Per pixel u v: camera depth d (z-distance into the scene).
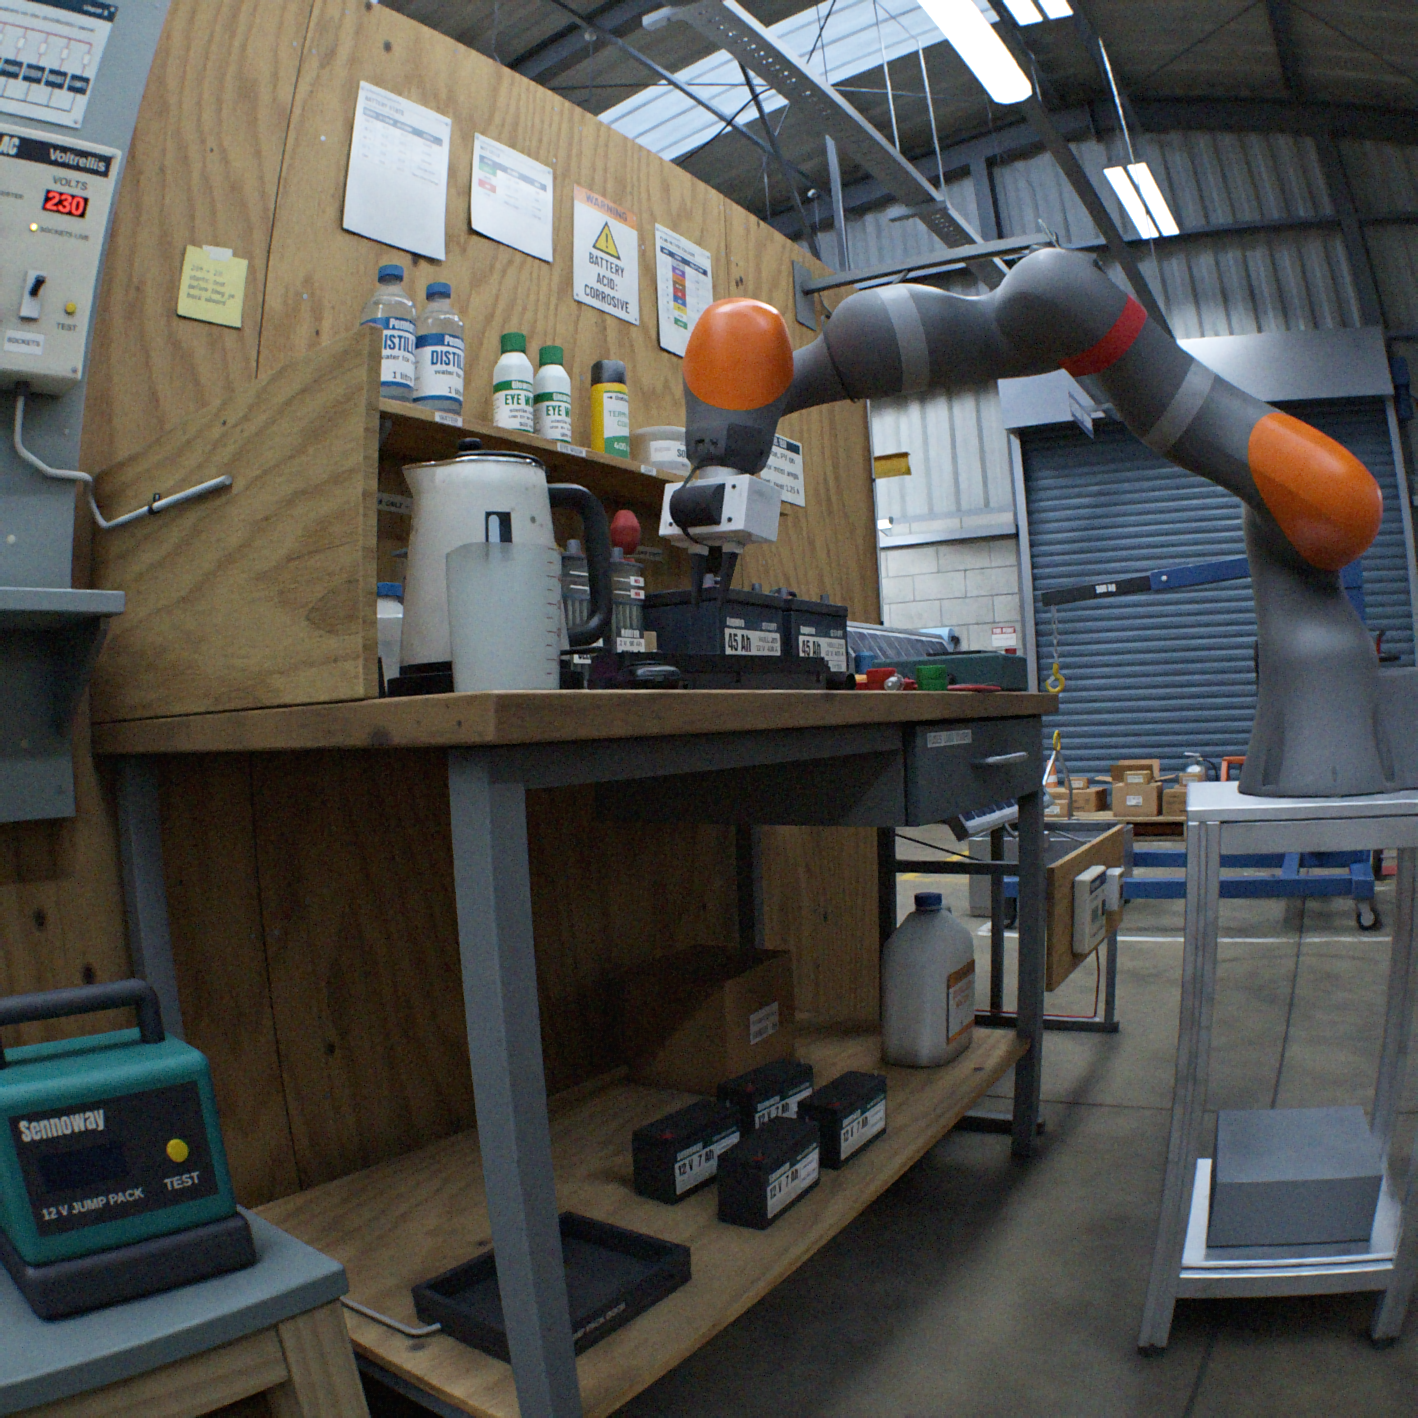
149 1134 0.662
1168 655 7.245
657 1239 1.052
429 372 1.390
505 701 0.689
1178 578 3.926
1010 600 8.003
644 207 2.007
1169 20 5.980
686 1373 1.186
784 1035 1.791
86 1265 0.594
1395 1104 1.229
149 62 0.956
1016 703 1.616
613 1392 0.808
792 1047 1.820
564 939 1.768
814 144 8.232
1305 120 6.274
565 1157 1.395
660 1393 1.137
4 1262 0.606
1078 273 1.078
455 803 0.731
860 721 1.134
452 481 0.886
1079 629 7.637
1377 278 6.234
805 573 2.521
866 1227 1.606
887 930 2.107
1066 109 7.457
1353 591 3.506
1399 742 1.074
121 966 1.083
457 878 0.733
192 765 1.190
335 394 0.776
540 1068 0.744
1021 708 1.639
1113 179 5.843
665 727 0.838
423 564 0.890
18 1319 0.547
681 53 6.719
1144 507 7.321
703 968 1.720
